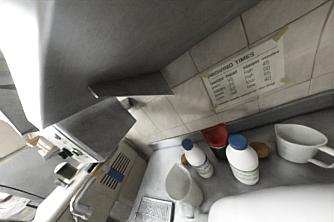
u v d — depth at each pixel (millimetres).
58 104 71
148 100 472
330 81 235
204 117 449
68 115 116
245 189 245
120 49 63
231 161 228
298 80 257
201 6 70
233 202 74
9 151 2474
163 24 66
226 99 362
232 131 428
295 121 294
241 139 199
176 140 572
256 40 239
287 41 216
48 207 319
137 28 53
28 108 65
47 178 969
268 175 236
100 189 416
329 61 214
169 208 313
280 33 208
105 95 96
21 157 868
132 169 633
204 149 459
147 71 211
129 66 107
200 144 501
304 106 277
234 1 98
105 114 251
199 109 428
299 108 286
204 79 341
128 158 633
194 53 305
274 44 226
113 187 470
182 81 373
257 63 266
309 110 279
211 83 343
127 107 451
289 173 210
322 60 216
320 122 246
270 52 239
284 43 221
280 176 217
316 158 200
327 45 200
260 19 210
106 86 102
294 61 235
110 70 84
